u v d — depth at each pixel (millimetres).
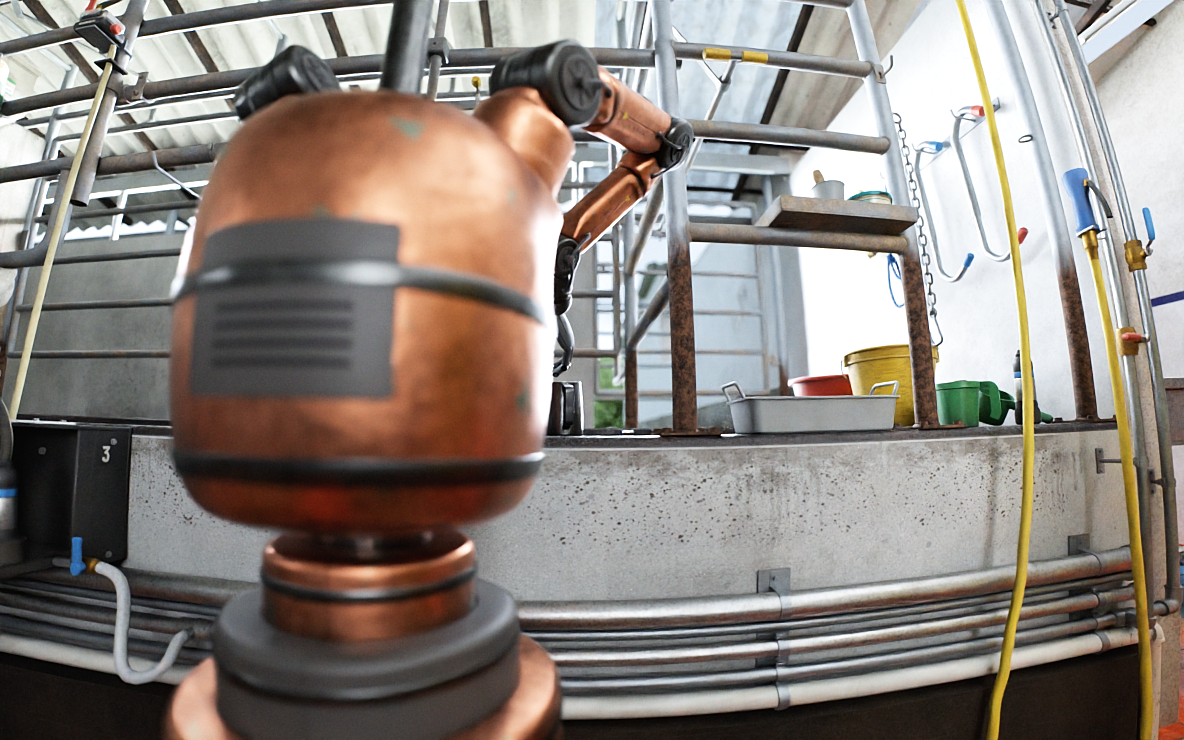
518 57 555
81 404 2419
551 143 533
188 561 819
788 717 749
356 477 316
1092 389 957
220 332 311
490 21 2096
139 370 2458
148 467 842
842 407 906
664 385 6835
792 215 955
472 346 363
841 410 906
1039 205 1132
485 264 377
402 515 338
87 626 790
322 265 316
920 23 1522
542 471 863
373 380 319
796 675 769
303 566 376
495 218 393
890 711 744
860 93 1966
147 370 2460
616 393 2695
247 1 1955
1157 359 871
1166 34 1767
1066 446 889
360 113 351
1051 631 783
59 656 721
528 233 434
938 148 1447
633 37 1573
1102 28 1548
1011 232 849
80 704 706
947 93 1441
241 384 306
